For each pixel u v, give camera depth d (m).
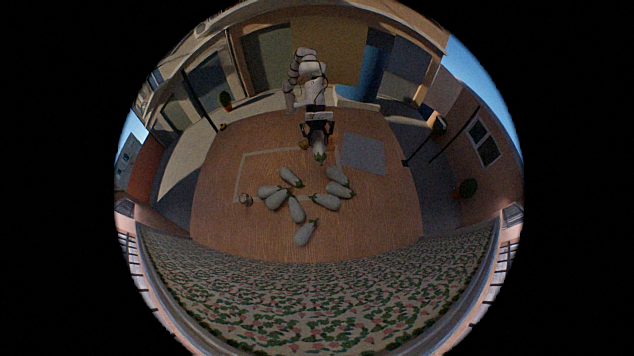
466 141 1.050
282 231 0.630
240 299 0.136
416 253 0.364
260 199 0.690
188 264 0.163
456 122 1.196
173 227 0.903
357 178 0.742
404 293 0.134
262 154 0.804
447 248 0.229
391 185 0.729
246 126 0.936
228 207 0.666
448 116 1.426
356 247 0.602
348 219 0.656
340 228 0.639
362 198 0.698
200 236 0.573
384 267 0.339
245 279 0.253
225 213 0.651
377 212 0.668
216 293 0.116
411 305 0.085
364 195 0.704
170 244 0.197
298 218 0.588
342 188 0.649
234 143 0.861
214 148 0.861
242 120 0.983
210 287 0.125
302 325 0.097
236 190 0.708
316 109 0.333
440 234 0.419
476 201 0.914
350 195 0.657
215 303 0.081
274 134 0.873
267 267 0.435
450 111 1.249
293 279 0.322
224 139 0.894
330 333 0.077
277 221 0.648
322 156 0.473
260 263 0.486
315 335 0.073
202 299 0.067
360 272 0.348
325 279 0.322
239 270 0.318
